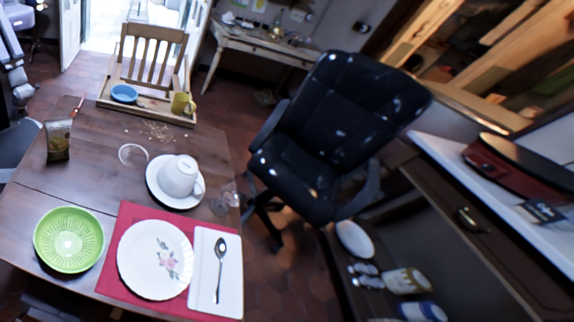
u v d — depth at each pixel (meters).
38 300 0.593
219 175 0.553
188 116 0.742
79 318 0.532
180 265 0.390
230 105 1.789
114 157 0.673
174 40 0.894
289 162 0.723
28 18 0.875
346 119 0.537
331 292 0.508
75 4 2.419
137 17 3.705
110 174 0.629
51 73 2.521
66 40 2.377
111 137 0.738
